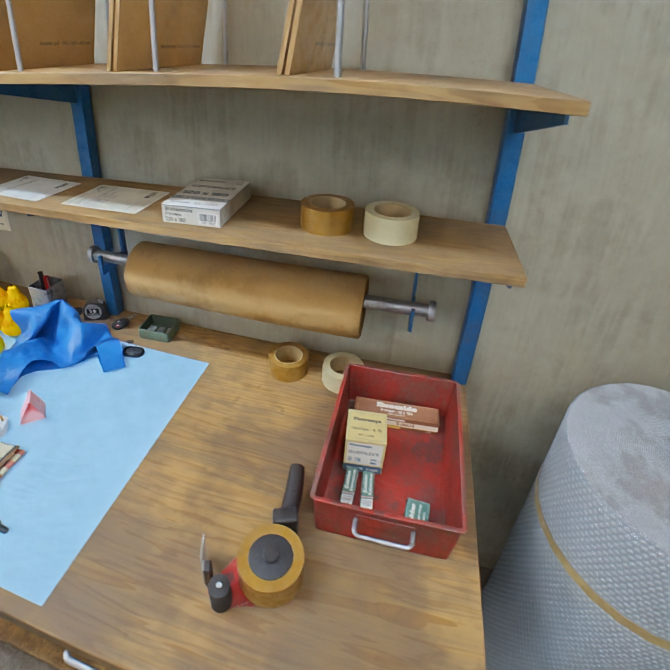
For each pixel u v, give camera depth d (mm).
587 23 761
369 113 939
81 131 1096
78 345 1144
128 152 1135
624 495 662
